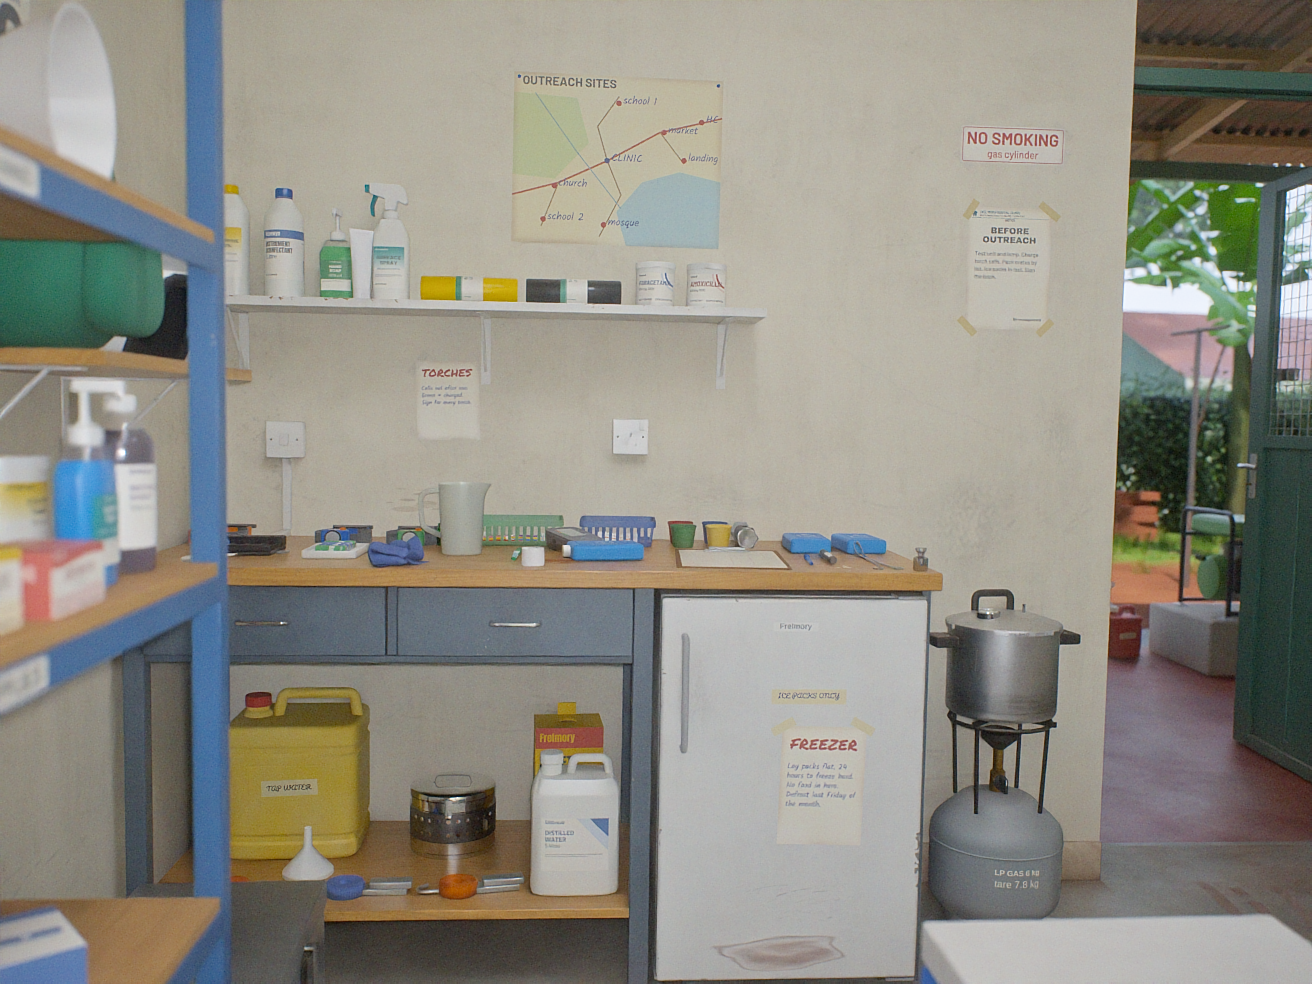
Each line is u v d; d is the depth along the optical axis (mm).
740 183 2848
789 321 2880
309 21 2751
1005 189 2894
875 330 2897
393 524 2849
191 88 1396
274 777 2570
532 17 2786
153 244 1205
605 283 2720
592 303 2721
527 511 2869
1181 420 13618
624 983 2428
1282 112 5771
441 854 2603
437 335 2824
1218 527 5708
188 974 1343
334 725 2590
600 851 2415
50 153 975
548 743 2671
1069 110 2891
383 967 2480
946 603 2959
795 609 2317
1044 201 2903
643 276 2711
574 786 2407
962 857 2643
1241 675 4343
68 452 2064
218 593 1436
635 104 2816
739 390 2884
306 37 2753
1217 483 13650
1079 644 2991
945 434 2927
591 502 2878
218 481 1432
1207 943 1359
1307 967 1303
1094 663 2997
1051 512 2961
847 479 2918
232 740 2559
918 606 2334
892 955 2382
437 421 2837
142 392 2420
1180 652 5780
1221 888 2986
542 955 2548
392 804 2898
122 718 2336
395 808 2899
